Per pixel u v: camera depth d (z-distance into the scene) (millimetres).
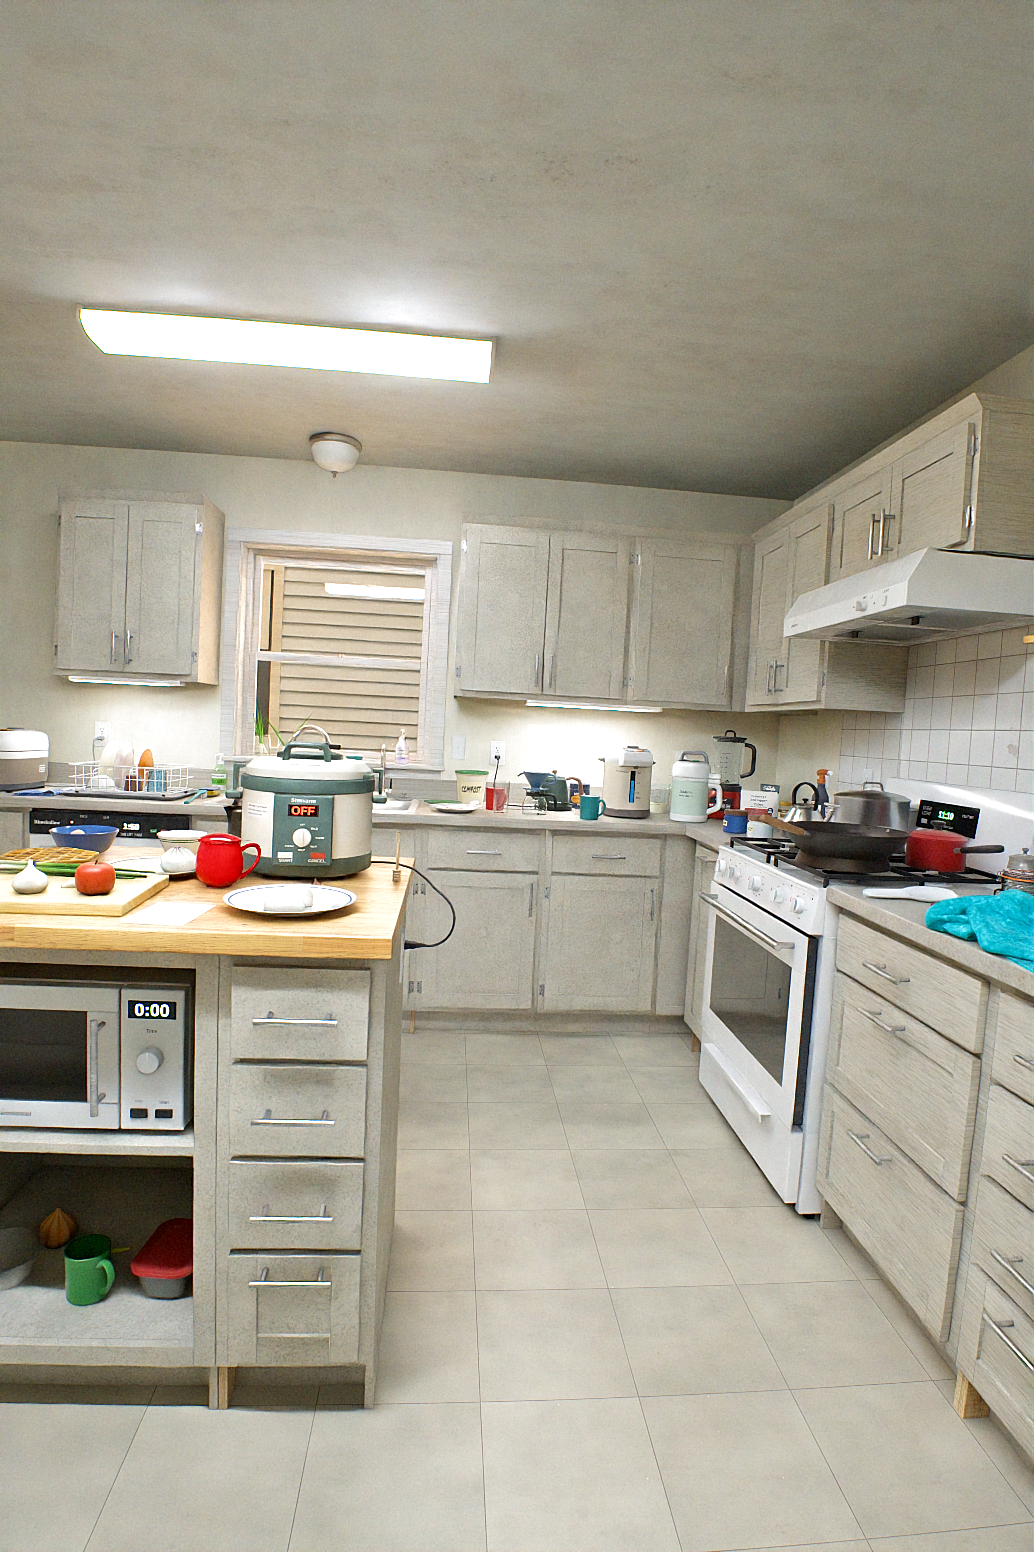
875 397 2615
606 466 3475
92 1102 1331
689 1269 1859
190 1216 1732
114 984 1386
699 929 3080
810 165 1559
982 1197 1385
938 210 1663
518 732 3762
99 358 2604
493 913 3196
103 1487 1223
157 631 3275
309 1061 1347
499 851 3174
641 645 3460
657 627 3469
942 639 2554
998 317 2068
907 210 1672
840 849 2068
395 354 2369
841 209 1687
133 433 3317
